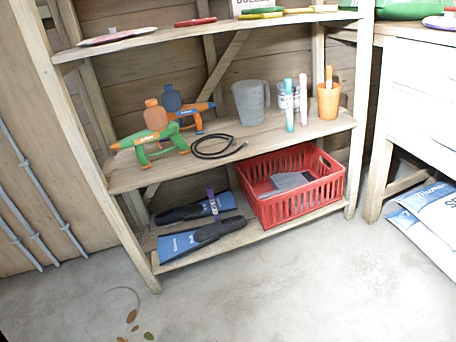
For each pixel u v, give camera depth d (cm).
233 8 80.3
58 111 54.4
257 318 83.3
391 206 124.9
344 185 142.8
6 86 69.9
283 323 81.1
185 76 99.3
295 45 111.5
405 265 95.3
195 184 122.5
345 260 101.1
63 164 87.8
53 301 88.6
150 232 104.7
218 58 101.3
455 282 82.2
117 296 91.5
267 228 101.3
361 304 84.1
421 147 77.1
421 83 71.0
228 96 110.0
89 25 78.0
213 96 102.7
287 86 82.2
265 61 109.5
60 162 87.0
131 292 93.1
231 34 99.0
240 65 106.0
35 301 88.3
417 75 71.6
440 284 85.9
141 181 71.3
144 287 95.2
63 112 54.9
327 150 146.4
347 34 97.1
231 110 113.4
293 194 99.4
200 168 76.8
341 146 149.5
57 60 50.2
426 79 69.0
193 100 104.8
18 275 98.9
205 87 98.6
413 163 148.0
